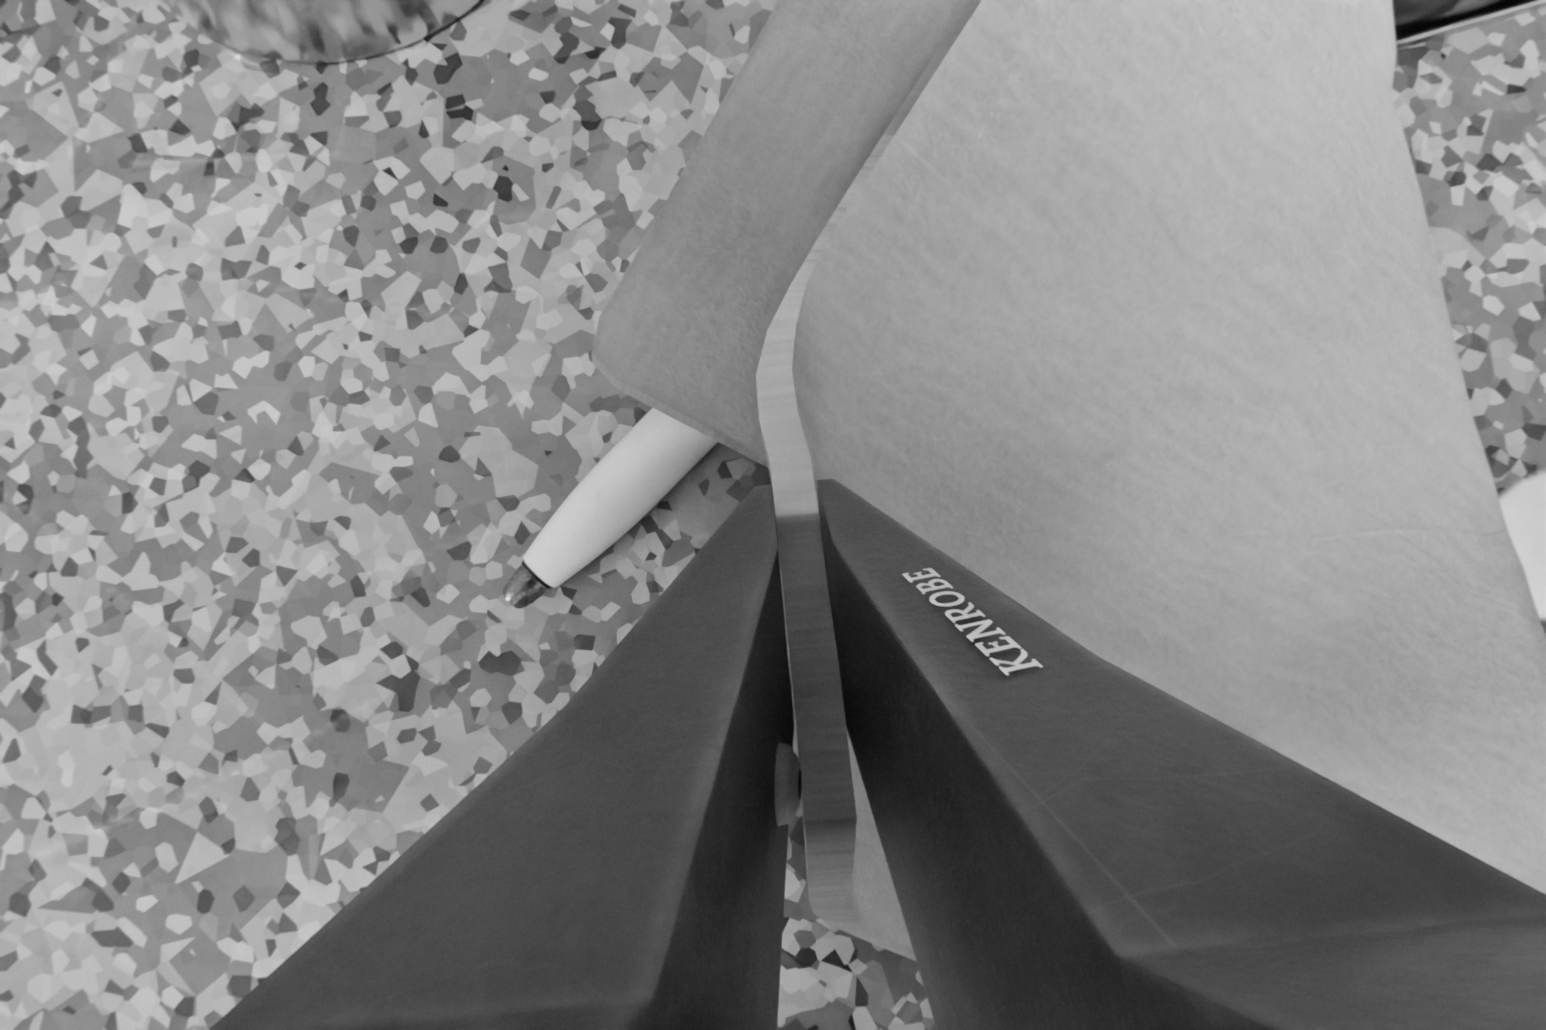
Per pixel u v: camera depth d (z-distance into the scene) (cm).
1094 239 10.4
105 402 13.8
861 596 6.5
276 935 12.7
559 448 13.6
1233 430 11.3
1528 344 13.7
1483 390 13.6
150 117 14.4
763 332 11.9
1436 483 12.2
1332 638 11.8
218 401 13.8
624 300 11.7
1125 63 9.9
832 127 12.6
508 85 14.4
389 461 13.6
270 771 13.0
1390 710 11.8
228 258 14.1
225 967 12.7
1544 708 12.1
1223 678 11.6
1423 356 12.1
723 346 11.8
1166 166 10.4
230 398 13.8
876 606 6.1
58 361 13.9
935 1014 6.5
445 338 13.9
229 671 13.2
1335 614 11.8
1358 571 11.9
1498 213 14.0
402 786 13.0
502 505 13.5
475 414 13.7
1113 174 10.3
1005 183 10.0
